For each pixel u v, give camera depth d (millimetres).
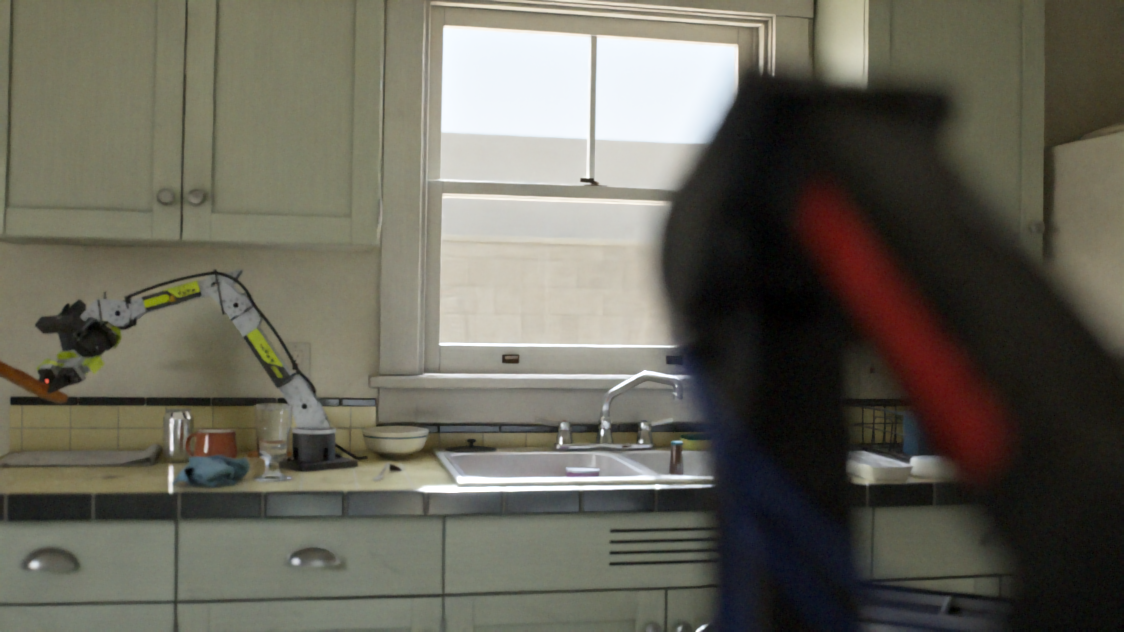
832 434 452
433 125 2996
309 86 2533
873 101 419
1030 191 2871
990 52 2857
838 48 2940
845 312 379
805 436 447
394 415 2864
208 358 2793
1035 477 292
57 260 2724
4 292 2700
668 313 461
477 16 3017
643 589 2362
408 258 2867
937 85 432
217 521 2189
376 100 2554
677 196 468
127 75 2458
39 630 2126
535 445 2938
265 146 2515
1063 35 3247
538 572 2311
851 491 452
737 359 452
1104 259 2713
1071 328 323
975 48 2849
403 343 2865
